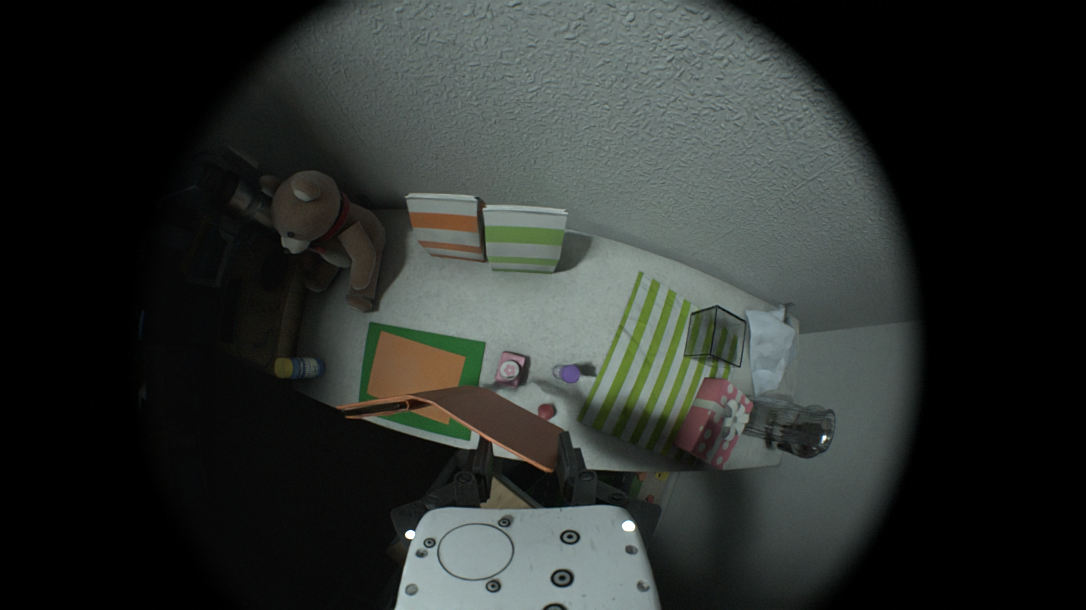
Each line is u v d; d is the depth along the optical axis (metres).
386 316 0.389
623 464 0.388
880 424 0.218
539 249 0.316
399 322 0.389
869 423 0.248
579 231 0.406
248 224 0.247
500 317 0.394
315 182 0.179
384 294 0.391
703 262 0.404
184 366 0.859
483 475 0.142
